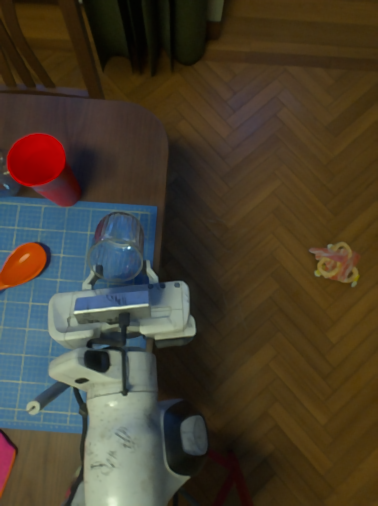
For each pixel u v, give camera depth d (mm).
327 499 1227
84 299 358
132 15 1158
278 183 1396
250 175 1401
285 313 1321
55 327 389
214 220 1373
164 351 1299
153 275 445
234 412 1269
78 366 313
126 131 628
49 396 430
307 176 1401
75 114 633
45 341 571
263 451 1249
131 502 286
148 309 353
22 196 610
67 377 336
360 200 1387
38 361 567
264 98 1450
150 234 598
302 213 1378
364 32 1496
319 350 1301
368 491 1231
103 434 314
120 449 304
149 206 605
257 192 1390
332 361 1296
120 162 620
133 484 292
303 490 1231
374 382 1285
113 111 634
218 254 1354
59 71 1466
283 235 1365
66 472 545
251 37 1492
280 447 1252
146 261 459
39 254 582
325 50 1483
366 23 1503
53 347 570
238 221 1375
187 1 1119
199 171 1403
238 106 1445
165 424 350
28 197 610
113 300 355
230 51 1482
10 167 477
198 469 370
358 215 1380
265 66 1472
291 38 1491
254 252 1355
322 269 1314
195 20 1206
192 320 416
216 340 1306
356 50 1484
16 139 626
